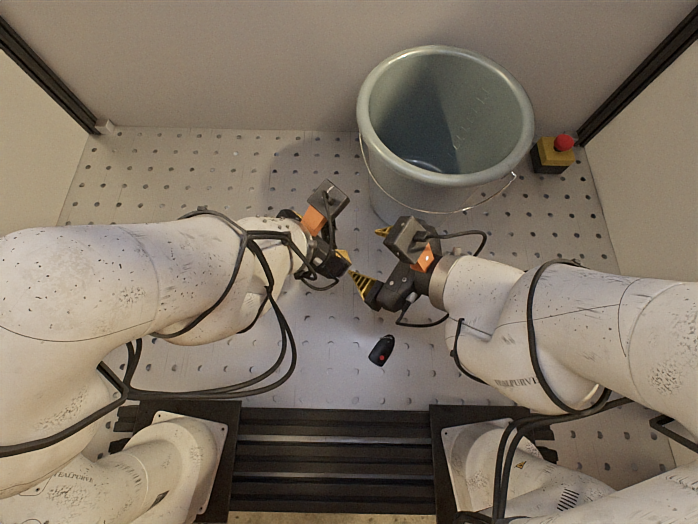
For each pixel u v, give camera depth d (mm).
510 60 643
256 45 624
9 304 147
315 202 444
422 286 418
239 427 564
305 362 641
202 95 738
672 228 603
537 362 242
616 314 193
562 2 543
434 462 544
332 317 684
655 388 170
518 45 614
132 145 815
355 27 588
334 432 563
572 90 706
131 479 357
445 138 722
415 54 567
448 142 725
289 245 368
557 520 171
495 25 580
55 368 162
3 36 587
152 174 786
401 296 430
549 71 664
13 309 148
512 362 261
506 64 651
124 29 600
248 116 796
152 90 728
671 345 161
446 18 571
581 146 829
